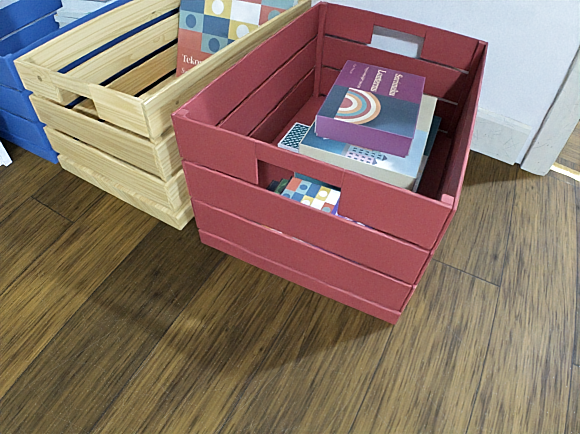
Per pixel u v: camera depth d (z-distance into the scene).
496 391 0.509
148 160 0.579
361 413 0.493
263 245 0.587
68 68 0.740
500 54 0.711
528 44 0.668
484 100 0.796
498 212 0.745
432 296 0.615
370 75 0.732
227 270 0.639
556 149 0.768
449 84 0.769
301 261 0.571
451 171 0.544
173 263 0.645
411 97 0.684
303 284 0.616
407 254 0.455
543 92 0.715
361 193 0.421
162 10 0.857
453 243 0.689
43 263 0.632
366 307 0.580
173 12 0.955
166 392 0.502
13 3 0.835
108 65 0.790
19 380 0.493
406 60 0.776
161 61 0.931
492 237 0.701
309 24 0.752
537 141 0.776
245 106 0.638
